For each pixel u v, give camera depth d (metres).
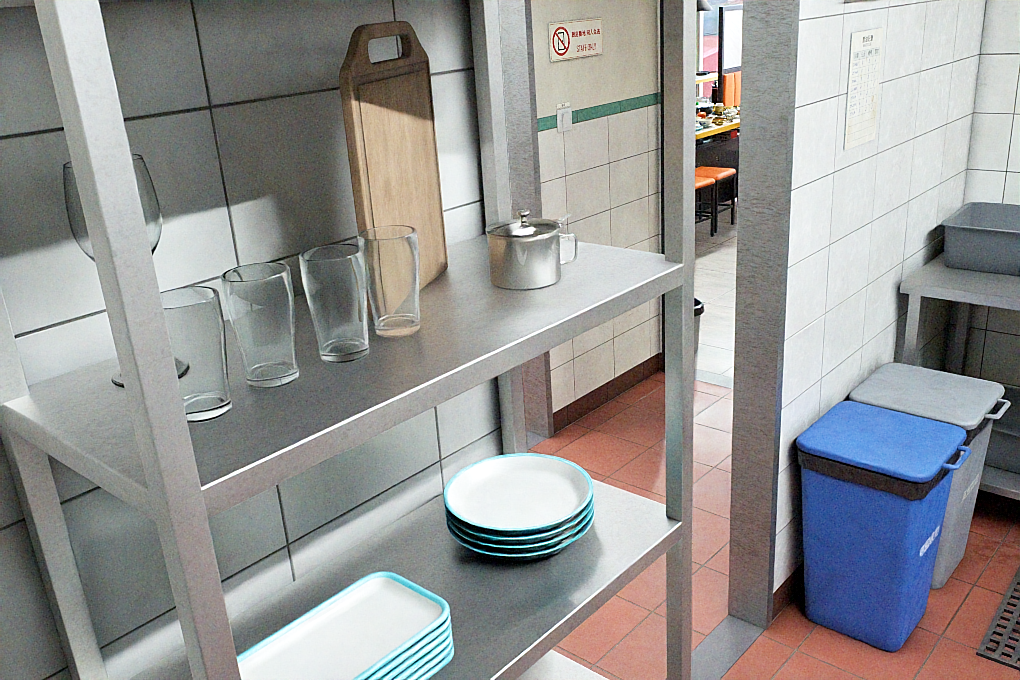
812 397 2.631
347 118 0.991
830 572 2.606
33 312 0.962
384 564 1.309
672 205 1.202
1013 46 3.107
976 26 3.096
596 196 3.880
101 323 1.019
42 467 0.960
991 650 2.554
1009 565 2.910
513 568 1.279
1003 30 3.112
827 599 2.648
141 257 0.652
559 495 1.362
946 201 3.216
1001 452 3.051
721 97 9.443
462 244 1.390
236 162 1.106
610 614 2.811
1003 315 3.395
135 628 1.126
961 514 2.769
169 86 1.025
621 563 1.274
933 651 2.568
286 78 1.135
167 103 1.027
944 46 2.897
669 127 1.169
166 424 0.692
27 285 0.952
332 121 1.199
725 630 2.708
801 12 2.127
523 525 1.291
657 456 3.733
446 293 1.164
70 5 0.584
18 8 0.896
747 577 2.683
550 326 1.029
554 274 1.166
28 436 0.890
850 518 2.497
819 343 2.593
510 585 1.243
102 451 0.800
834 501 2.511
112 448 0.804
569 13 3.523
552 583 1.241
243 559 1.227
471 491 1.384
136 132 1.007
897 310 3.045
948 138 3.100
